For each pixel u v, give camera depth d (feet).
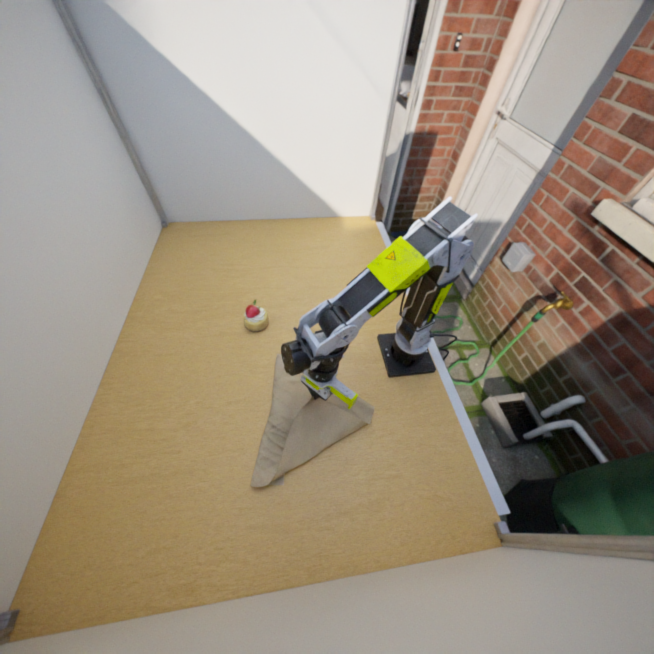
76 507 1.796
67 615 1.500
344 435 2.106
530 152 5.349
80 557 1.648
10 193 1.703
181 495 1.865
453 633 0.700
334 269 3.355
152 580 1.602
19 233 1.739
